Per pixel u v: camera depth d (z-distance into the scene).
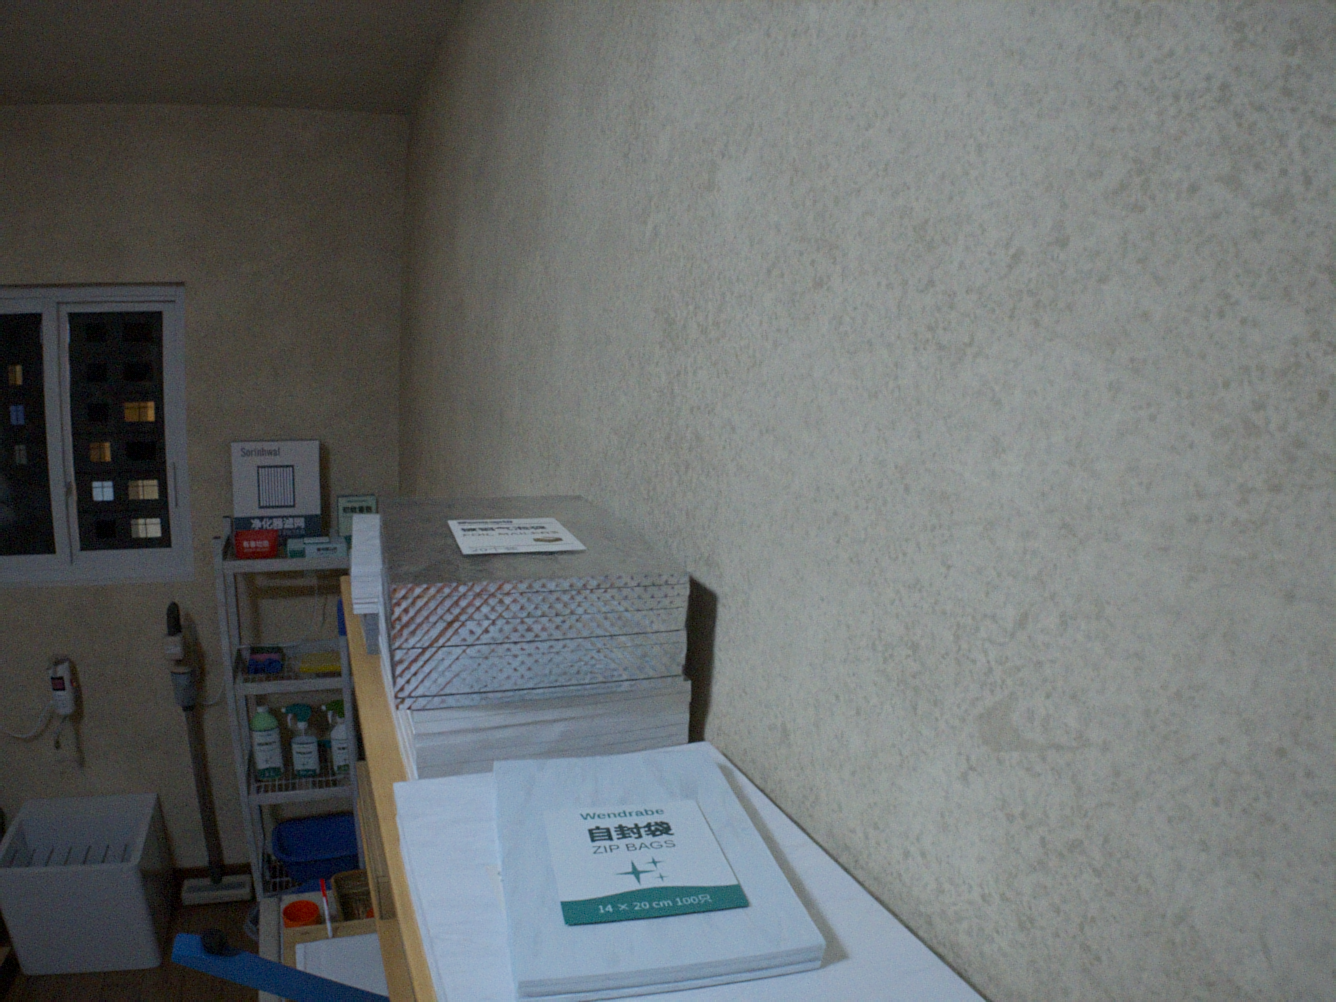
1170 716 0.264
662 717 0.594
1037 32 0.301
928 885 0.384
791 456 0.497
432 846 0.431
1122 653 0.284
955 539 0.369
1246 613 0.238
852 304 0.434
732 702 0.575
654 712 0.592
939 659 0.380
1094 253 0.289
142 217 2.223
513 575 0.539
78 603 2.342
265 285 2.415
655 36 0.660
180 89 2.051
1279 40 0.208
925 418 0.385
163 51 1.734
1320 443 0.213
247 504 2.420
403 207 2.536
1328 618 0.211
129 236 2.219
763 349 0.522
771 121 0.498
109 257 2.206
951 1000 0.325
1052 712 0.316
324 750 2.734
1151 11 0.250
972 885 0.355
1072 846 0.303
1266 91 0.216
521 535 0.642
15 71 1.719
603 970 0.324
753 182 0.523
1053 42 0.294
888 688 0.416
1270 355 0.227
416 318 2.185
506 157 1.175
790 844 0.452
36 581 2.325
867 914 0.389
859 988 0.335
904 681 0.404
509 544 0.612
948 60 0.351
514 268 1.129
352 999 1.146
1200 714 0.253
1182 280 0.255
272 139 2.332
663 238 0.659
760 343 0.525
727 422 0.570
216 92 2.112
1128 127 0.268
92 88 1.948
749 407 0.541
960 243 0.356
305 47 1.804
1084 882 0.296
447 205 1.691
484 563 0.564
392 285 2.572
